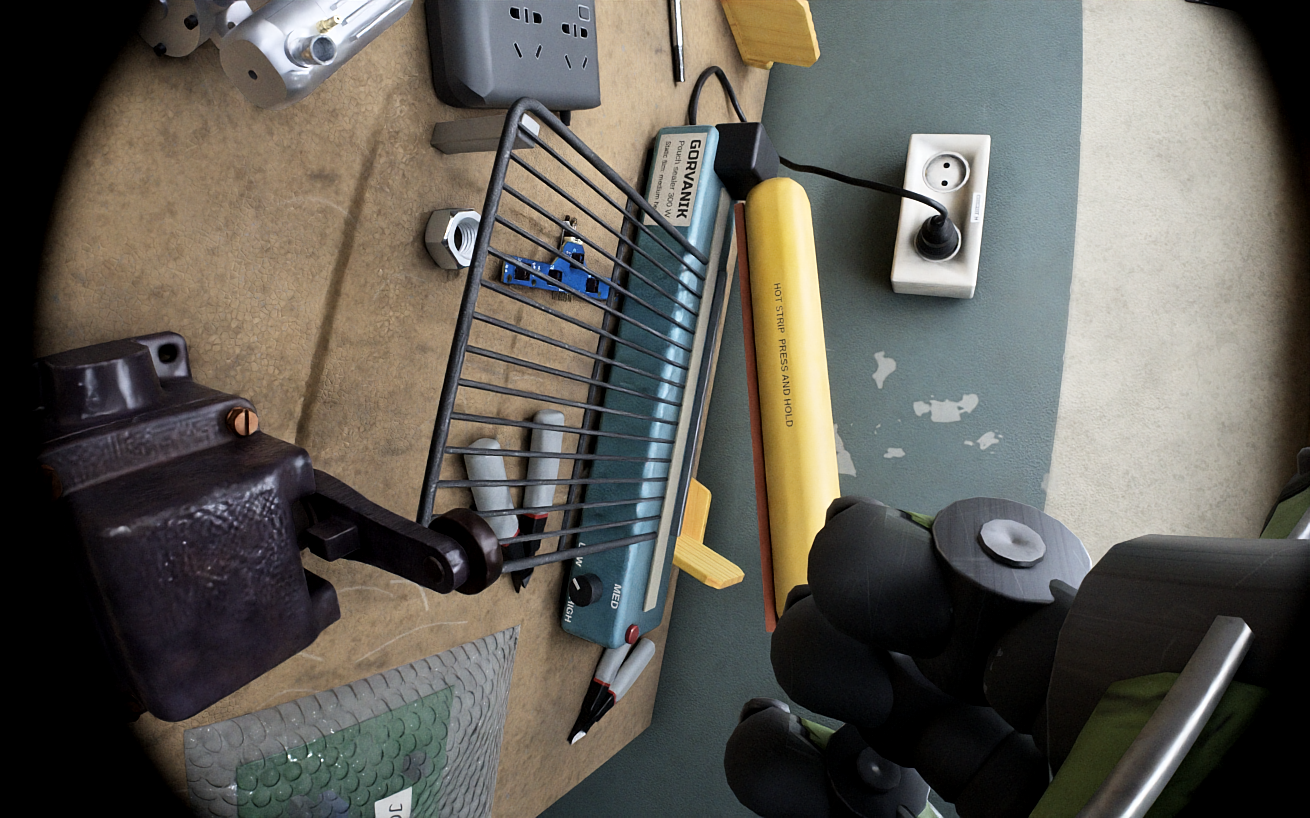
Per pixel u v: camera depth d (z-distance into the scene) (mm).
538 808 440
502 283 336
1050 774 53
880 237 616
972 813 58
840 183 642
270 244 213
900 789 71
